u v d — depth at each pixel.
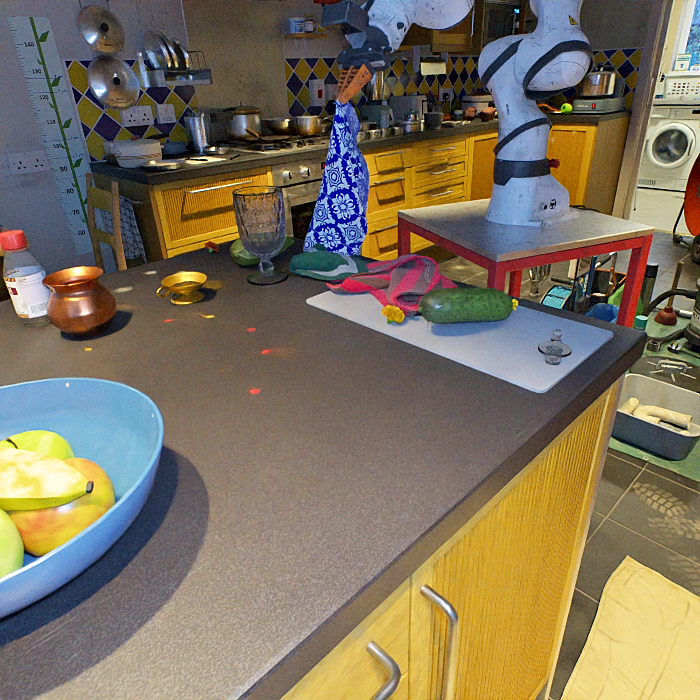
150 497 0.450
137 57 2.490
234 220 2.447
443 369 0.625
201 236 2.350
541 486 0.615
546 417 0.531
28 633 0.341
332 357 0.663
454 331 0.707
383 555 0.386
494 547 0.569
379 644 0.432
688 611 1.300
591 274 2.509
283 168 2.544
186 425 0.543
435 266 0.849
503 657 0.734
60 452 0.431
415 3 0.924
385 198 3.122
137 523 0.424
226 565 0.383
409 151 3.136
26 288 0.749
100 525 0.325
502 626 0.680
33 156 2.291
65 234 2.509
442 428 0.521
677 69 5.702
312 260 0.931
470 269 3.659
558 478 0.656
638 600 1.336
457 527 0.446
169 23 2.543
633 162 4.259
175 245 2.276
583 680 1.167
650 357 2.417
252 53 2.876
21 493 0.340
